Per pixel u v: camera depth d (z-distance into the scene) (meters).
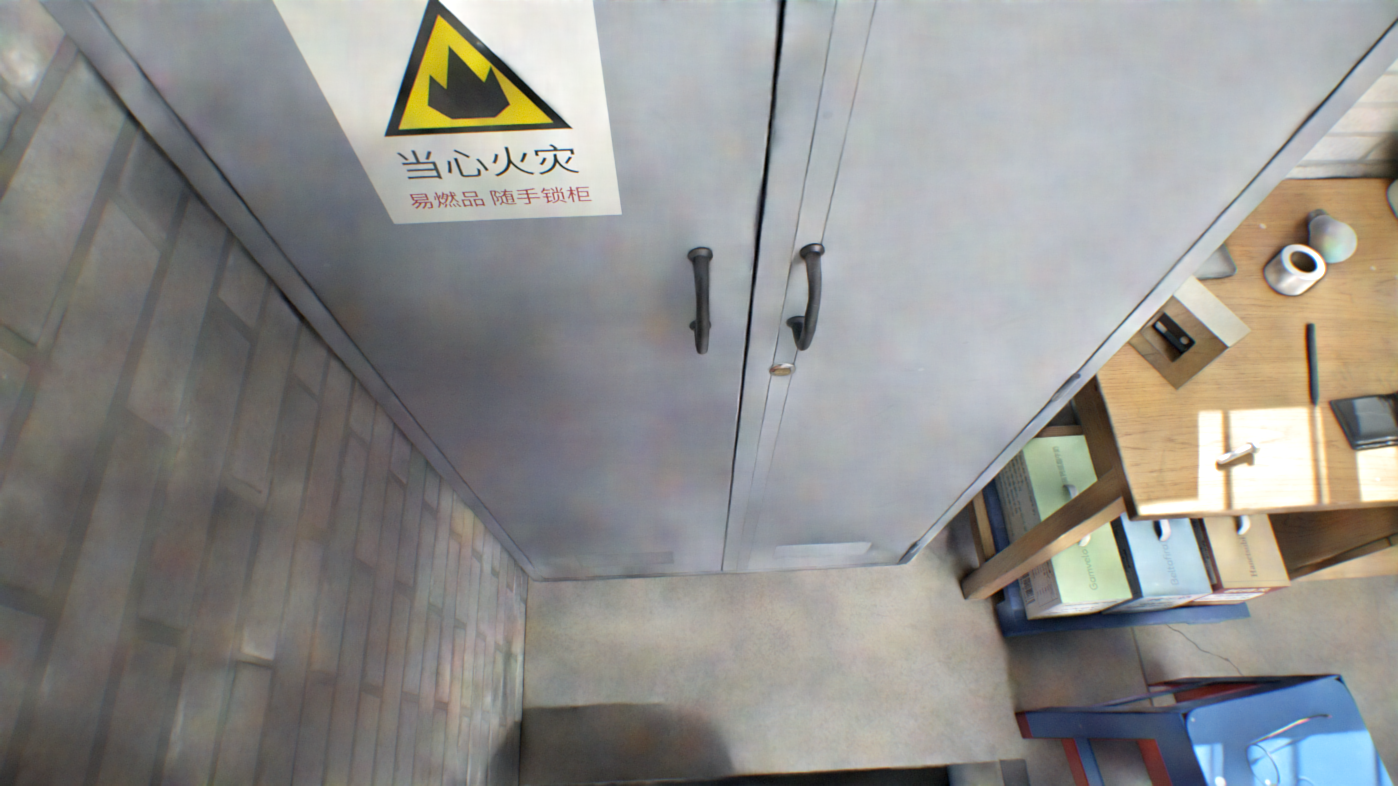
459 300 0.669
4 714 0.379
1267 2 0.429
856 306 0.709
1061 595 1.400
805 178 0.552
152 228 0.515
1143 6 0.430
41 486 0.411
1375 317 1.098
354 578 0.812
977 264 0.656
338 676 0.765
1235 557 1.432
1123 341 0.793
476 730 1.230
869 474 1.124
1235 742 1.063
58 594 0.422
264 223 0.563
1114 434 1.015
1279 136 0.528
